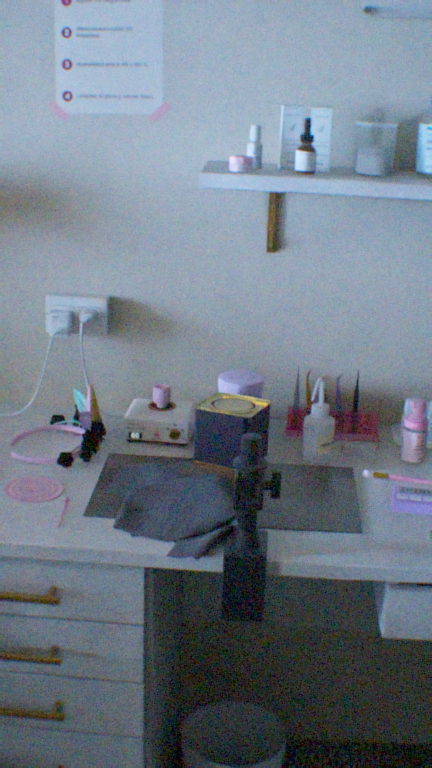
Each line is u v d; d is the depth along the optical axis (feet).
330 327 5.957
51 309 5.924
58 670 4.777
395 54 5.420
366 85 5.486
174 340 6.042
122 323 6.027
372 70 5.457
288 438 5.858
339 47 5.428
